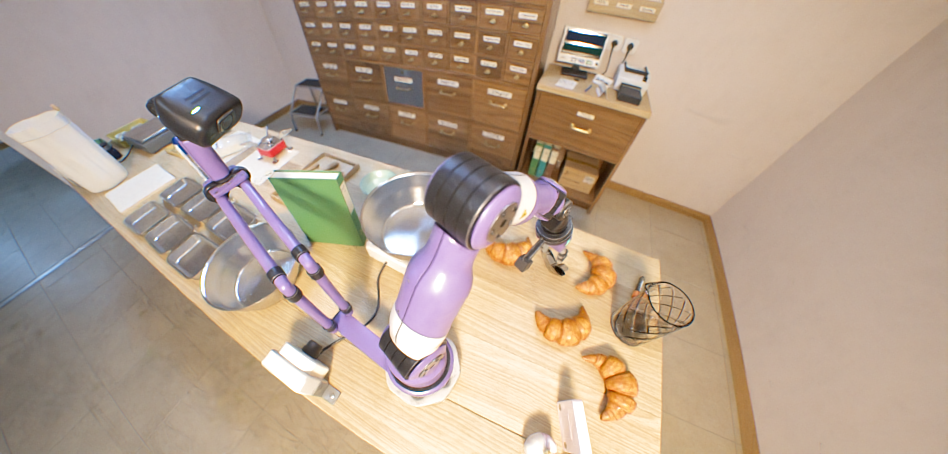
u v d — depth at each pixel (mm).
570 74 1466
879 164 848
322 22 1762
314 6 1686
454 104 1846
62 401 1099
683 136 1546
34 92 1275
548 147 1778
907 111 797
